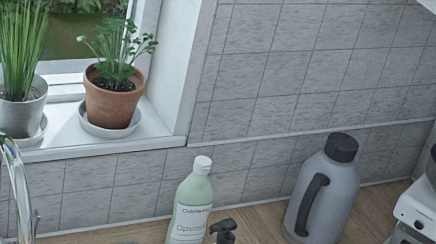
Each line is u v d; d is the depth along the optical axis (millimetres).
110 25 1278
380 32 1461
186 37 1296
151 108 1442
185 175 1445
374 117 1608
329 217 1434
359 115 1581
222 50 1305
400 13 1456
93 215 1395
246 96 1396
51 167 1282
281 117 1473
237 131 1440
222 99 1373
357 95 1540
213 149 1439
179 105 1346
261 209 1578
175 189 1455
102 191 1370
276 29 1333
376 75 1531
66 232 1386
